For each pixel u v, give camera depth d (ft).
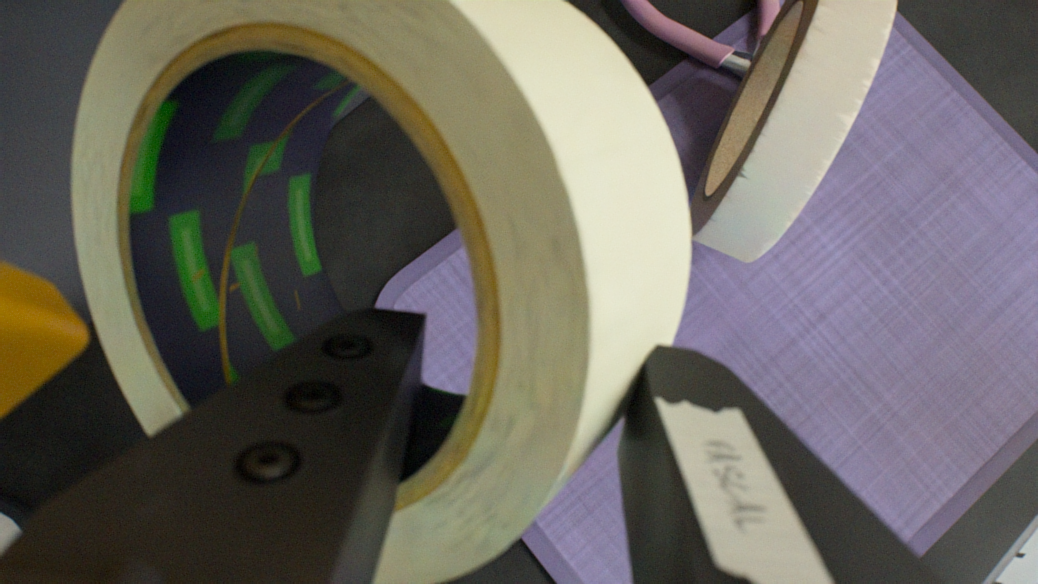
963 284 1.060
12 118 1.085
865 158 1.099
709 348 1.020
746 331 1.028
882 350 1.031
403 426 0.390
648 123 0.423
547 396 0.341
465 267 1.029
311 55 0.355
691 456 0.335
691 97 1.108
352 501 0.283
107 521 0.260
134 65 0.417
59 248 1.043
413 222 1.054
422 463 0.425
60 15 1.128
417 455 0.458
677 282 0.443
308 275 0.593
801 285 1.047
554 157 0.310
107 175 0.452
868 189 1.087
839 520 0.310
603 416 0.377
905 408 1.014
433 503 0.392
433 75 0.328
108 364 0.987
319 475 0.295
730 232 0.838
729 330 1.027
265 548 0.257
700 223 0.883
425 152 0.338
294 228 0.582
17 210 1.053
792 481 0.330
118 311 0.481
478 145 0.326
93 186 0.462
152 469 0.287
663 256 0.410
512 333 0.342
